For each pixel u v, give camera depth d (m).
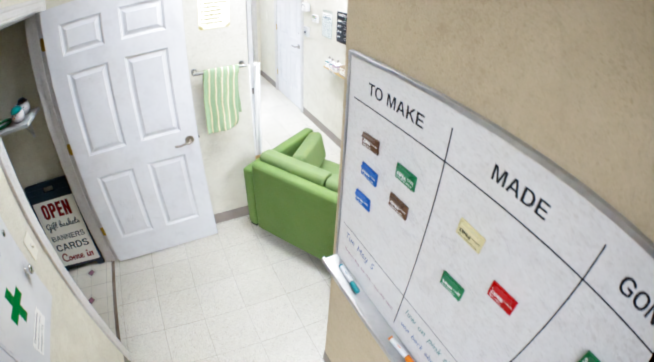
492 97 0.503
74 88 1.674
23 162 1.822
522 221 0.483
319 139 2.791
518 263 0.502
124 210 2.264
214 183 2.711
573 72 0.347
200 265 2.513
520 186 0.476
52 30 1.411
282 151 2.664
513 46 0.432
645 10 0.207
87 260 2.345
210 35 2.083
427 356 0.826
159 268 2.453
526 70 0.424
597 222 0.344
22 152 1.786
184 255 2.588
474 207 0.587
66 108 1.696
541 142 0.432
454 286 0.660
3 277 0.581
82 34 1.534
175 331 2.001
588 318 0.359
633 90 0.263
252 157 2.745
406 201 0.791
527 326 0.488
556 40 0.356
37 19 1.347
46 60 1.510
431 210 0.710
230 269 2.498
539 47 0.388
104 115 1.862
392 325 0.985
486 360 0.601
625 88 0.275
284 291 2.347
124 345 1.841
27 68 1.549
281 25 4.758
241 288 2.354
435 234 0.713
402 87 0.702
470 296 0.634
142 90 1.918
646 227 0.271
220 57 2.198
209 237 2.773
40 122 1.775
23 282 0.688
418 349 0.865
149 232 2.465
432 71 0.620
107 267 2.398
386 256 0.935
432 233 0.723
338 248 1.248
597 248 0.346
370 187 0.933
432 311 0.773
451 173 0.628
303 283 2.411
